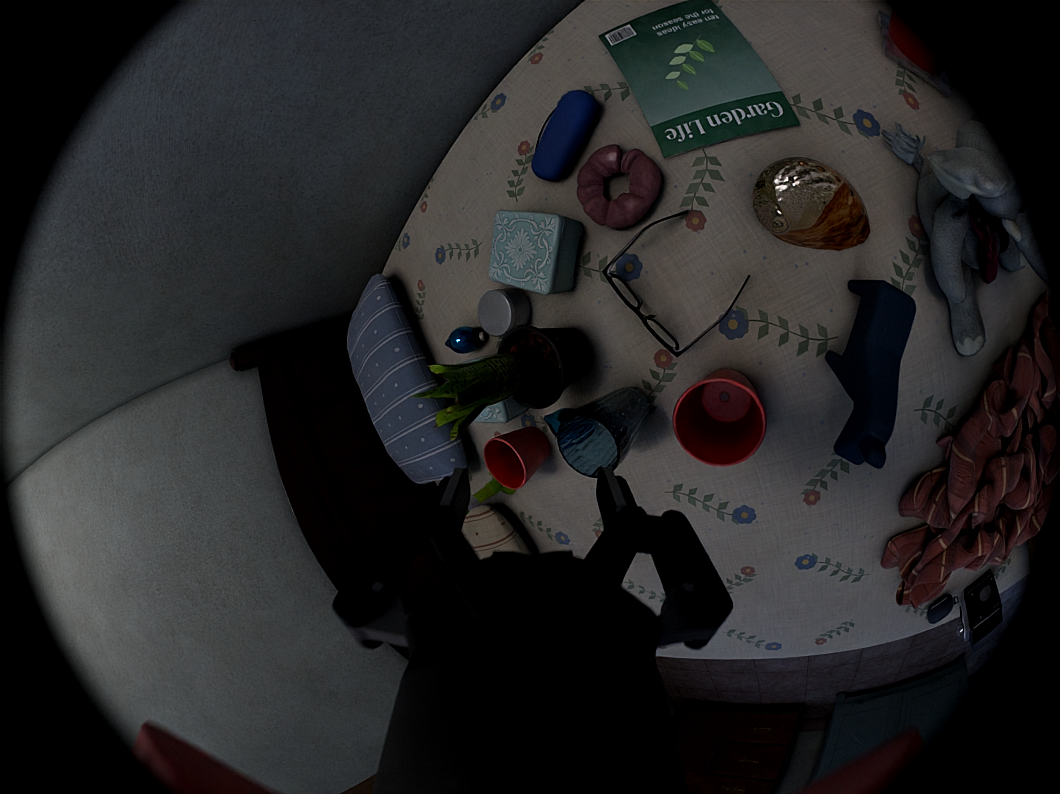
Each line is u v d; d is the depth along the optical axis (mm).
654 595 572
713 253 318
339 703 568
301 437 832
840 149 151
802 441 310
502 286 554
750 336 324
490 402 360
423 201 612
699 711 1146
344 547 802
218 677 337
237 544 610
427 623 78
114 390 339
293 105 259
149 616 253
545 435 610
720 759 693
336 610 75
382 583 90
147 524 387
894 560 202
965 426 104
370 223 700
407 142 506
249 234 450
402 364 711
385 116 406
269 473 767
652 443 467
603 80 290
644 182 308
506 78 373
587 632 76
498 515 740
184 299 423
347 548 807
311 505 783
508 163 447
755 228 272
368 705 624
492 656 50
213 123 169
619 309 430
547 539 727
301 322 906
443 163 539
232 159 263
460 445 741
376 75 300
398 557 125
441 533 118
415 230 661
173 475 516
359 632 77
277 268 612
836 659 610
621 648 69
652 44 214
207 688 279
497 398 364
